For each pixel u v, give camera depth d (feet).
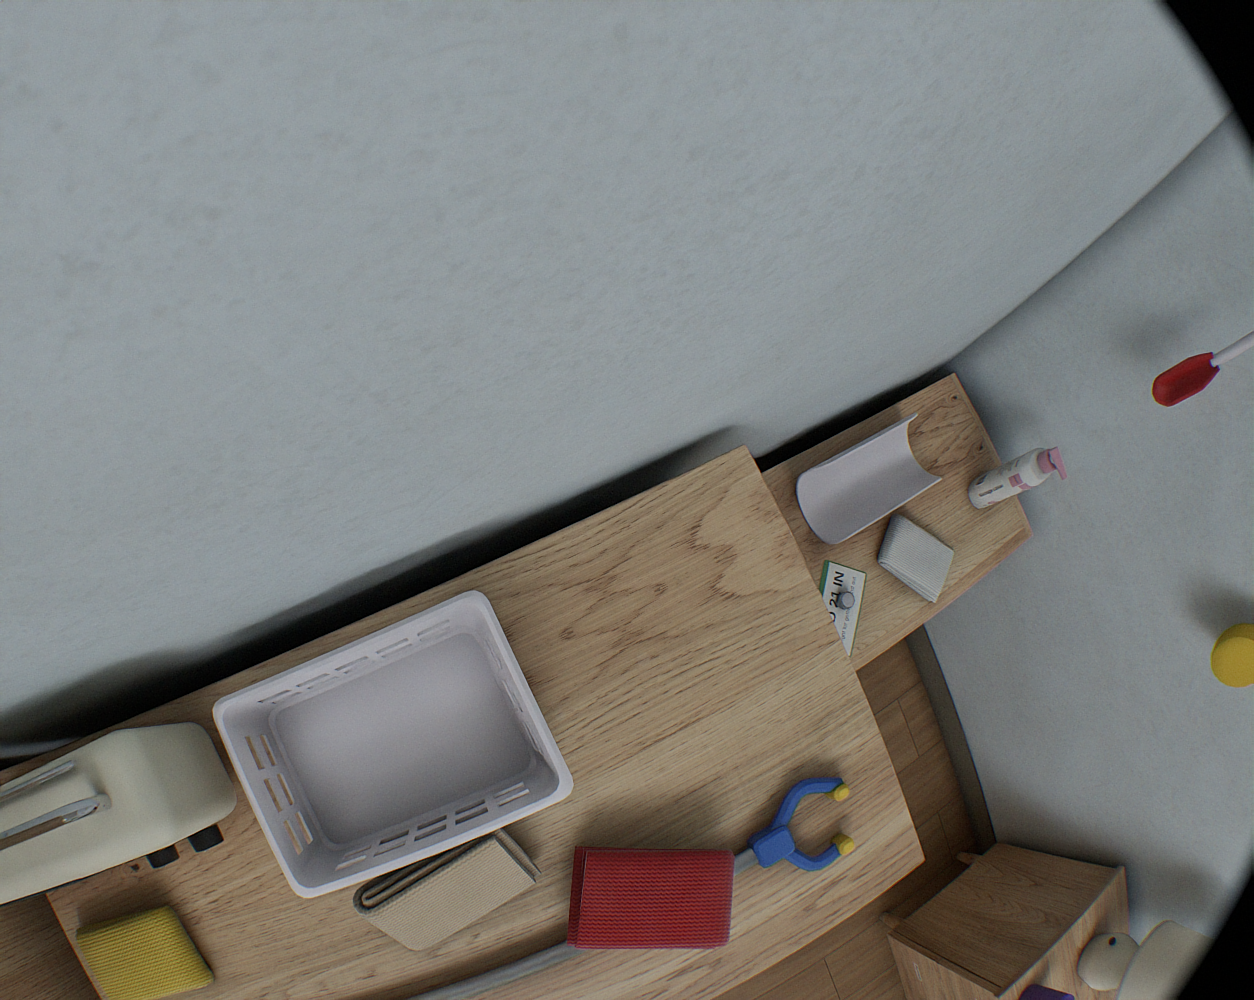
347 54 0.334
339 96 0.365
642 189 0.615
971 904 3.440
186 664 1.764
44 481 0.595
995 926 3.002
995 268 1.604
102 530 0.768
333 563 1.454
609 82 0.447
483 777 1.679
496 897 1.508
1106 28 0.462
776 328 1.257
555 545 1.835
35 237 0.334
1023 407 2.870
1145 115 0.791
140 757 1.230
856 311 1.394
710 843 1.641
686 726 1.721
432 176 0.482
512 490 1.557
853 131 0.629
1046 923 2.625
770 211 0.761
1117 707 2.593
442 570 2.135
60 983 1.460
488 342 0.803
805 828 1.645
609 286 0.795
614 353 1.020
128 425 0.595
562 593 1.804
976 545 2.951
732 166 0.629
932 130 0.674
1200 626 1.886
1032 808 3.554
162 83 0.288
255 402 0.682
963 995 2.758
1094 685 2.785
